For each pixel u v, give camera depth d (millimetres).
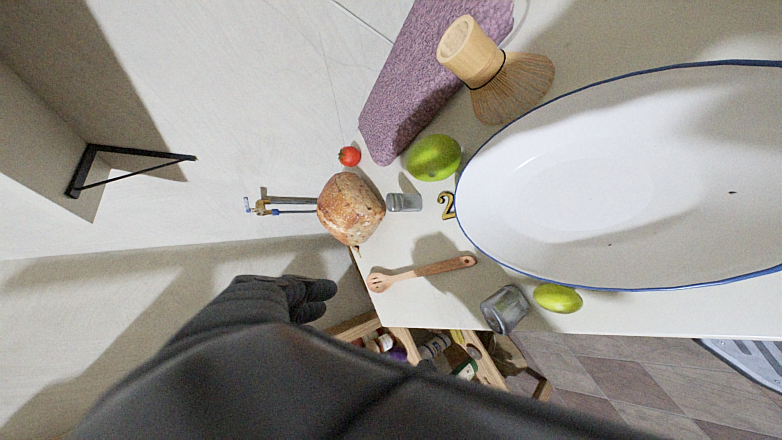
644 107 106
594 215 142
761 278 100
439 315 288
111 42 253
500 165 173
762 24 93
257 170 537
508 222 184
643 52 120
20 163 241
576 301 143
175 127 372
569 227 154
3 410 442
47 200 269
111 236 615
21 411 450
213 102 351
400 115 250
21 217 455
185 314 676
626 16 124
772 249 79
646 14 118
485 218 189
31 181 250
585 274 127
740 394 532
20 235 503
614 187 132
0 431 427
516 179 177
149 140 380
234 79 329
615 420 737
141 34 254
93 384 514
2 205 414
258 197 652
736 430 543
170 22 252
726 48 100
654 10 115
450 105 233
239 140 437
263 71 330
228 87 337
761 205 85
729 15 98
